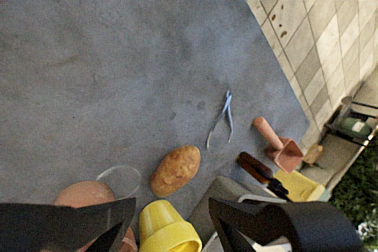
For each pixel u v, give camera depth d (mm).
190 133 269
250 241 455
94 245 72
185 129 260
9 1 120
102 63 169
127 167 238
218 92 261
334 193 3021
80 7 142
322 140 3111
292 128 442
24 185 180
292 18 1382
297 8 1362
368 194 2751
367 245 2558
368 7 1923
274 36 1367
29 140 165
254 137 367
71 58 154
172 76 213
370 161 2767
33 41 136
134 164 242
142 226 257
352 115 2834
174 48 198
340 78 2355
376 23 2209
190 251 269
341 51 2042
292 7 1330
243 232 65
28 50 137
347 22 1830
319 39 1697
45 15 133
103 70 172
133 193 264
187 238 222
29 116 157
